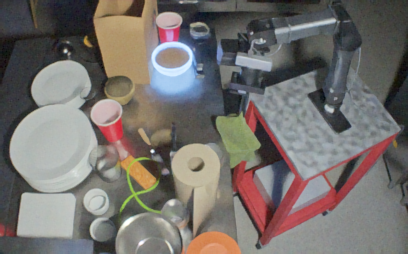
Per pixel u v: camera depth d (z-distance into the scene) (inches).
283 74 98.91
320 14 34.47
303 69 100.19
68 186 40.22
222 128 43.69
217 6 101.13
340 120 47.90
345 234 74.59
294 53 103.54
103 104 43.11
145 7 42.18
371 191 80.15
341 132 47.10
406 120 68.41
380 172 82.87
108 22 41.28
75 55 53.36
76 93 46.21
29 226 37.25
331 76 42.44
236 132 43.26
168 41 52.17
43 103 45.19
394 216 76.57
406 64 103.55
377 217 76.57
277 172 68.73
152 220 32.40
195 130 46.32
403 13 118.60
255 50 36.60
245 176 72.61
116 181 42.31
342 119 48.00
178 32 51.86
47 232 37.01
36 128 42.07
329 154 45.46
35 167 39.13
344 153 45.56
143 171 42.46
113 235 37.27
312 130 47.40
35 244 31.30
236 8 102.05
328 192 70.79
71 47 52.36
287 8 102.38
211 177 32.21
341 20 33.23
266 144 86.76
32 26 109.88
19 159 39.27
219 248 35.47
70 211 38.54
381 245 72.89
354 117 48.72
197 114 47.64
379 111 49.42
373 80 99.03
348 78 52.64
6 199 40.42
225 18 111.18
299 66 100.76
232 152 45.17
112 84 45.87
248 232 75.09
